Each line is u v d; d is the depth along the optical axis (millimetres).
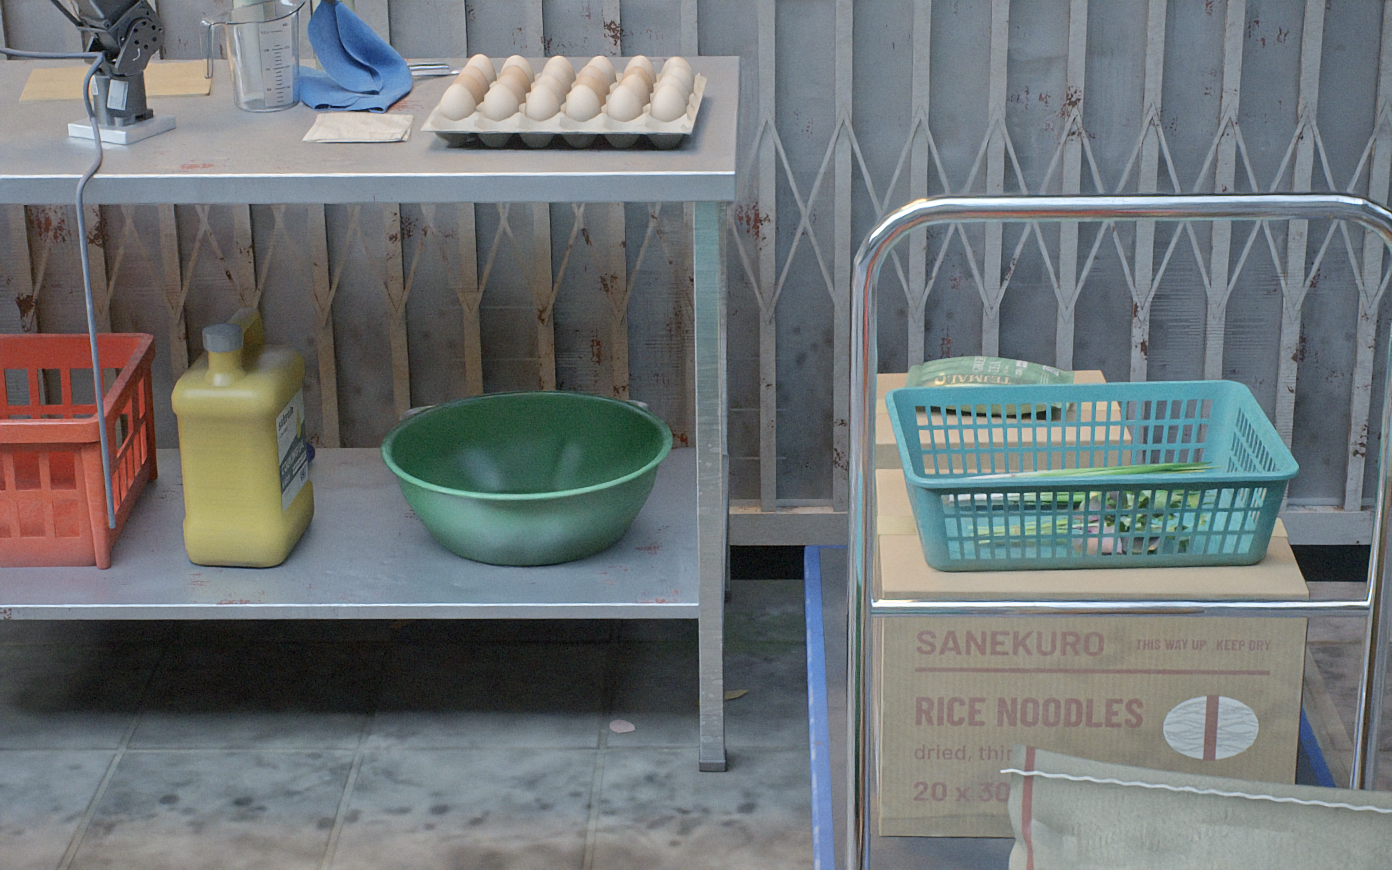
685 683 3404
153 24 3029
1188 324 3691
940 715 2642
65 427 3150
